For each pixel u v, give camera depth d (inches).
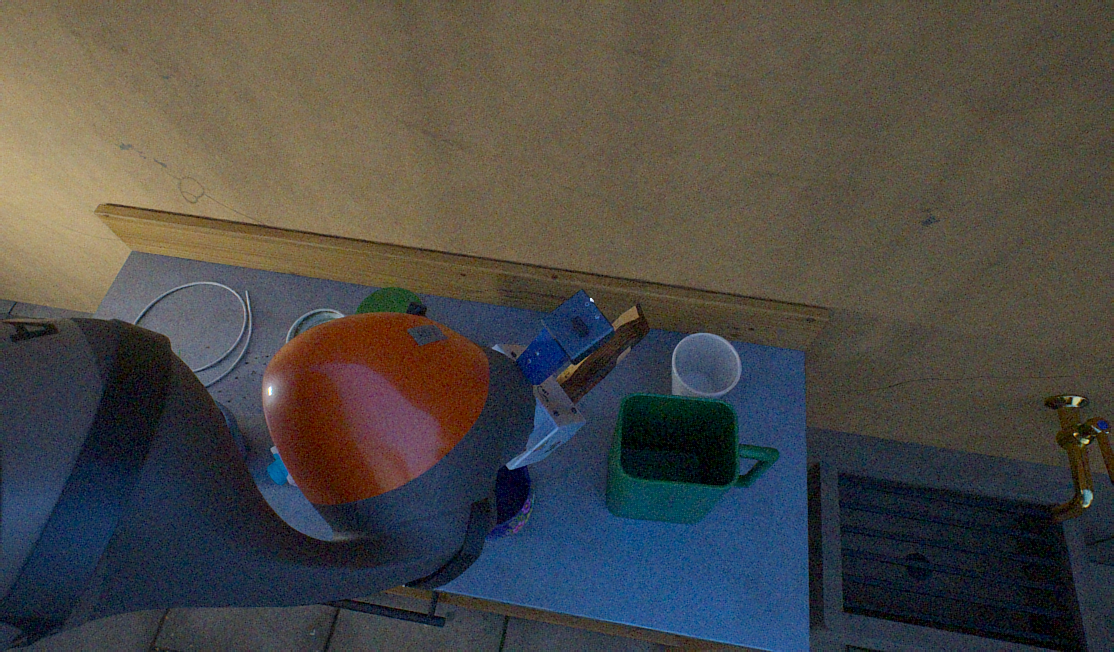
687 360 36.00
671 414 30.55
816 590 49.19
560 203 31.36
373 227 35.92
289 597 13.07
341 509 14.92
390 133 29.06
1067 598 48.73
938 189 26.48
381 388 14.11
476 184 31.17
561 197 30.96
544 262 36.12
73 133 32.97
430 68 25.42
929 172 25.77
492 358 18.56
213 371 37.28
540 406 21.78
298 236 37.16
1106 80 21.11
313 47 25.49
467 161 29.83
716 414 29.88
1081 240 27.63
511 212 32.64
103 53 27.68
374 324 14.76
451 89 26.19
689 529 33.22
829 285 33.51
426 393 14.65
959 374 39.19
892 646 48.37
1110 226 26.65
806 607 31.49
